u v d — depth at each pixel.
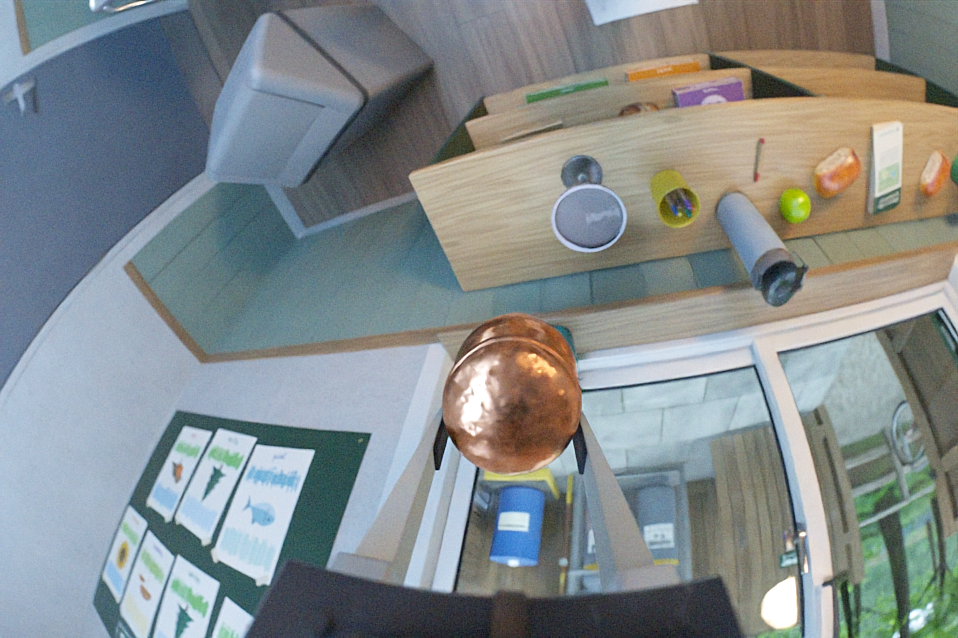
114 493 0.691
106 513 0.631
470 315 0.835
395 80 0.929
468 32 1.135
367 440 0.659
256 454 0.718
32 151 0.483
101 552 0.544
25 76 0.354
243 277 1.450
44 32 0.357
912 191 0.426
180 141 1.135
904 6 0.344
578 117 0.934
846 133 0.436
